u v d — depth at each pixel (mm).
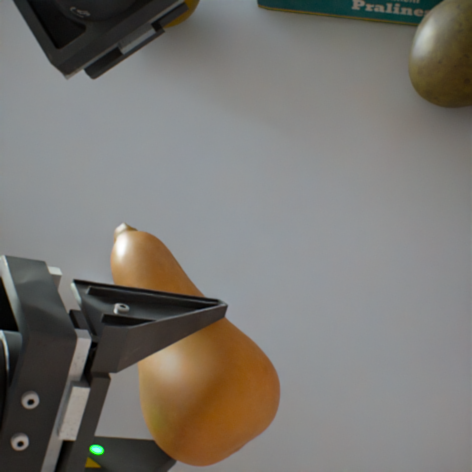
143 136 659
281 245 613
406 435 549
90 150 654
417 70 634
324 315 588
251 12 714
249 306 592
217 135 658
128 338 363
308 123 661
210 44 699
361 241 613
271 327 585
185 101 673
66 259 612
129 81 683
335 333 582
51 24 559
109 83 683
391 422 553
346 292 595
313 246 612
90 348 372
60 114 670
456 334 580
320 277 601
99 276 605
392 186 634
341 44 696
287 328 584
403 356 573
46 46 543
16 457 365
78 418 362
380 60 688
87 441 368
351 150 649
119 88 681
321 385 565
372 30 702
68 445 372
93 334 389
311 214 624
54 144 657
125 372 572
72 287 425
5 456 363
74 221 626
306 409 558
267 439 550
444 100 637
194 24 709
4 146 658
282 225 621
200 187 637
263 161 646
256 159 647
